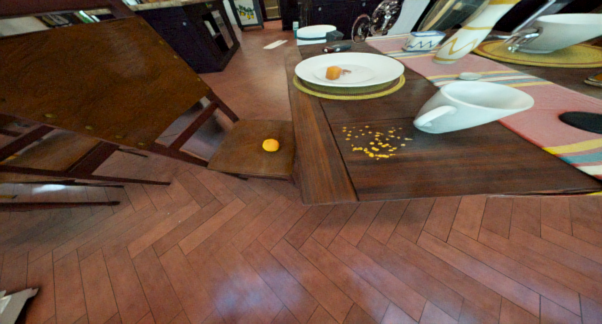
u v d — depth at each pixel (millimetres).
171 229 754
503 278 546
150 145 329
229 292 577
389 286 554
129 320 546
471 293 527
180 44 1883
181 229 750
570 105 192
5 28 1989
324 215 743
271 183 891
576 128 165
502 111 115
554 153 145
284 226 723
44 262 696
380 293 544
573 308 487
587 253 574
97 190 953
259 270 616
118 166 1084
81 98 235
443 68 294
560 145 151
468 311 499
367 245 645
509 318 483
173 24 1670
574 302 495
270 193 847
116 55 276
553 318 476
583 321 468
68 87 223
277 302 548
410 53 366
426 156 156
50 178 527
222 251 672
